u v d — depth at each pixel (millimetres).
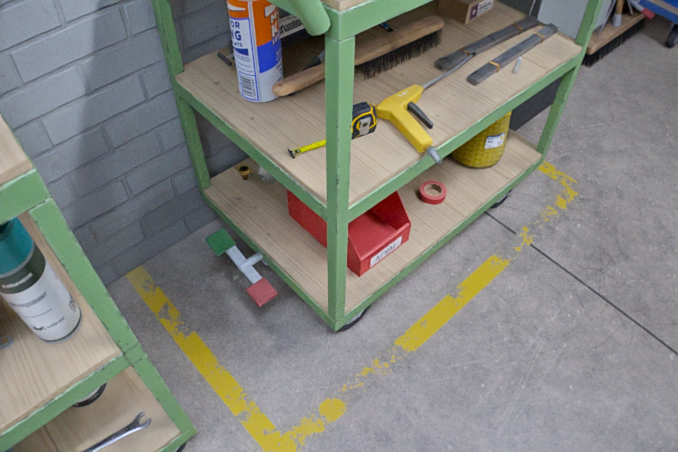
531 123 1768
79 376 607
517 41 1116
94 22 889
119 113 1042
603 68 2016
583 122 1783
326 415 1113
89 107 985
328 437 1082
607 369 1188
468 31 1134
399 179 864
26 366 608
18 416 567
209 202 1264
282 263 1123
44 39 841
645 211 1519
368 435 1087
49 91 905
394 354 1210
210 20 1062
